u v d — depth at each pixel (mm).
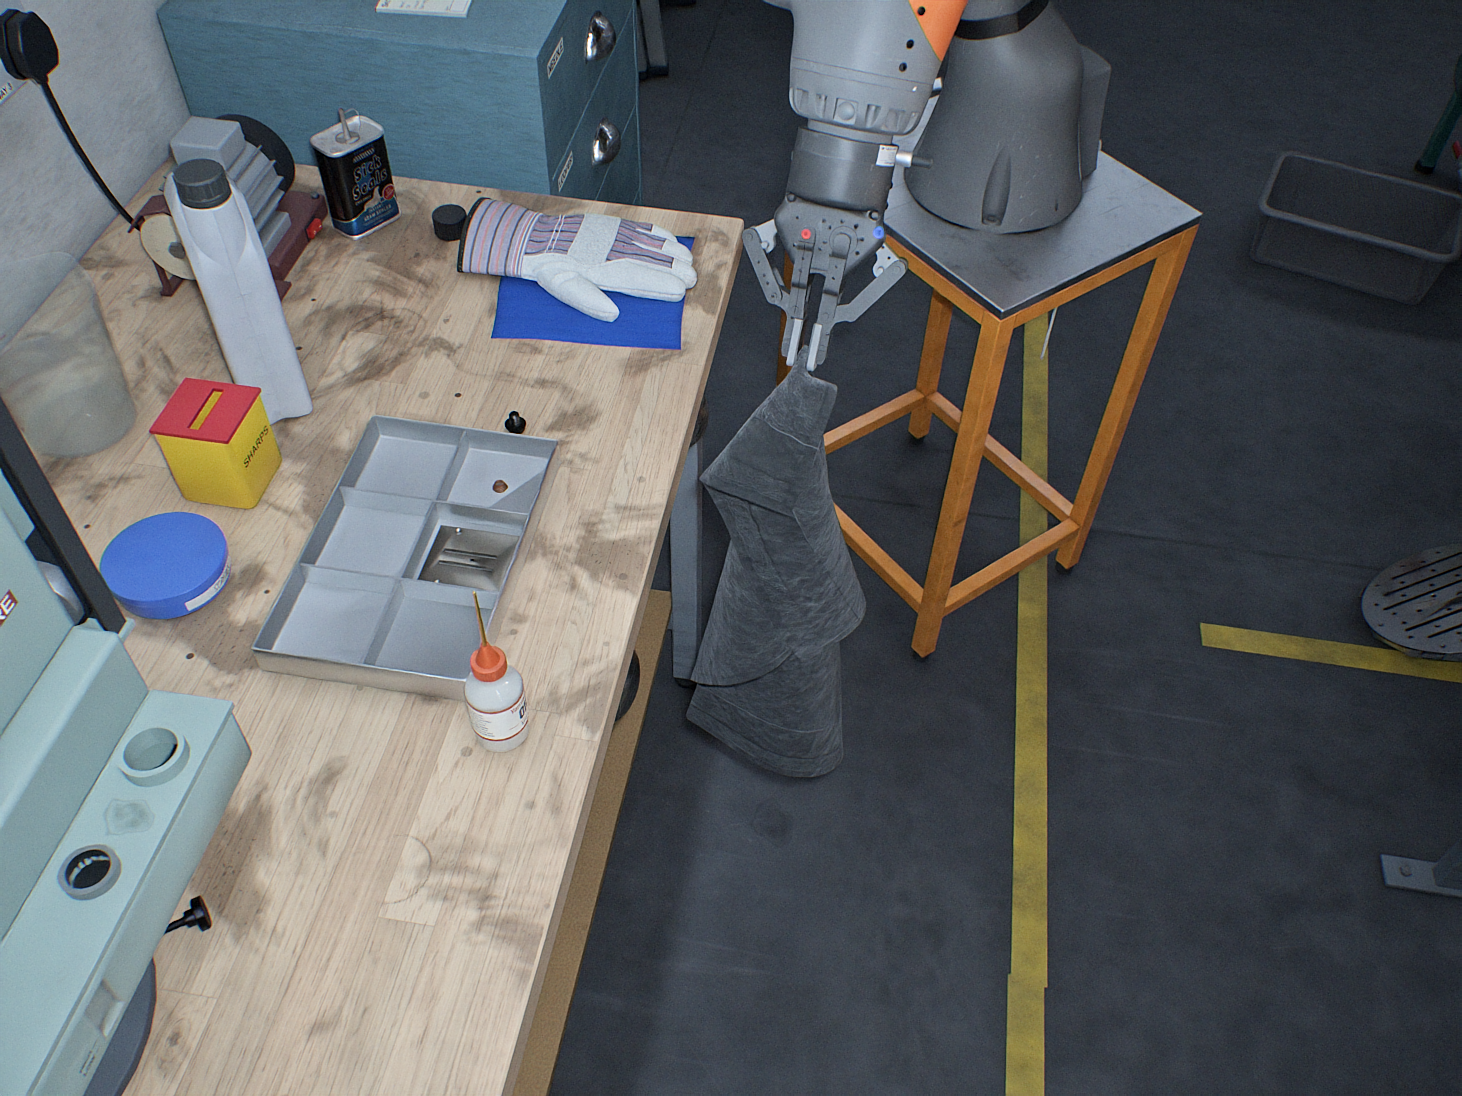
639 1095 1647
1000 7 1513
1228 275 2850
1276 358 2664
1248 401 2572
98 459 1183
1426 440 2510
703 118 3229
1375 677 2124
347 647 1044
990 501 2368
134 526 1090
